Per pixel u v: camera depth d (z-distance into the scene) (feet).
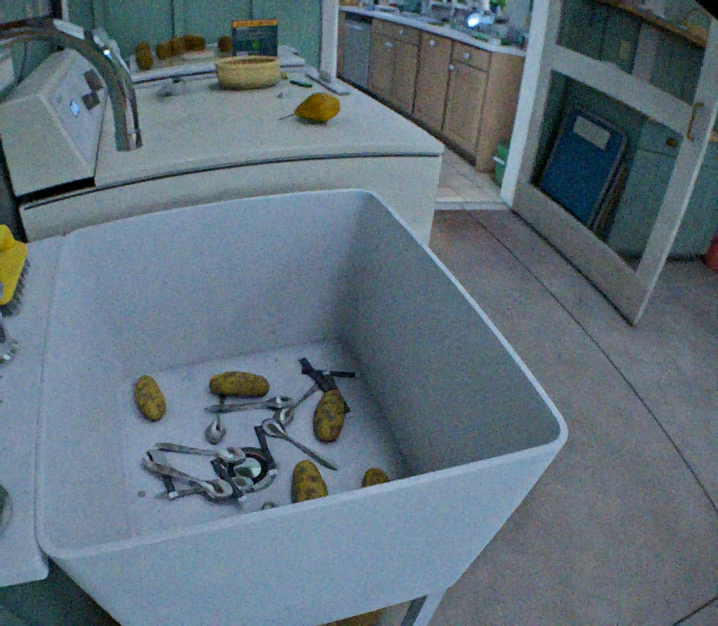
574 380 5.796
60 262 2.166
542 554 4.426
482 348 1.949
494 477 1.552
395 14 10.678
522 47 7.462
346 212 2.671
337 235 2.769
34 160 2.143
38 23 0.922
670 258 8.142
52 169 2.218
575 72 5.583
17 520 1.359
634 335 6.437
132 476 2.705
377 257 2.686
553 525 4.605
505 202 8.787
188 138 2.639
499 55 7.494
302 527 1.474
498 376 1.884
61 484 1.617
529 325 6.399
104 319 2.773
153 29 4.989
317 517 1.449
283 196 2.517
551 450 1.519
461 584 4.276
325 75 3.500
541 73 6.273
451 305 2.099
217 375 2.990
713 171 6.227
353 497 1.416
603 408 5.531
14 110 1.891
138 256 2.560
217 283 2.816
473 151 9.379
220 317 2.988
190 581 1.585
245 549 1.497
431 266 2.179
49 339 1.824
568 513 4.681
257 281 2.872
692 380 5.934
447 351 2.214
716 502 4.719
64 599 2.861
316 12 5.261
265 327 3.124
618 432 5.312
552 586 4.233
